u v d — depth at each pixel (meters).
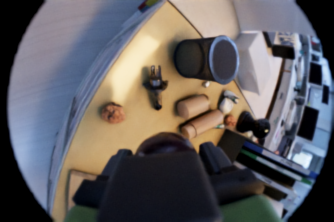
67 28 0.775
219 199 0.052
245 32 0.430
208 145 0.114
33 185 0.768
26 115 0.718
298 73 1.560
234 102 0.413
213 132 0.434
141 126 0.300
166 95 0.314
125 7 0.971
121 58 0.245
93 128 0.246
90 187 0.061
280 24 0.278
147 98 0.292
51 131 0.880
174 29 0.285
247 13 0.351
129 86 0.267
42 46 0.693
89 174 0.248
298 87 1.601
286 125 1.502
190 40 0.279
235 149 0.408
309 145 2.338
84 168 0.248
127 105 0.273
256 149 0.365
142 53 0.263
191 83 0.343
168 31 0.279
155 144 0.109
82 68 0.938
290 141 1.517
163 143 0.109
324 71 2.513
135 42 0.250
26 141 0.733
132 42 0.247
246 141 0.402
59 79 0.851
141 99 0.286
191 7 0.296
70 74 0.895
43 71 0.755
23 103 0.686
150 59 0.275
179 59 0.310
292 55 0.495
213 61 0.227
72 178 0.213
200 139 0.408
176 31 0.288
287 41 0.607
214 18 0.341
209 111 0.400
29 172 0.748
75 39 0.842
